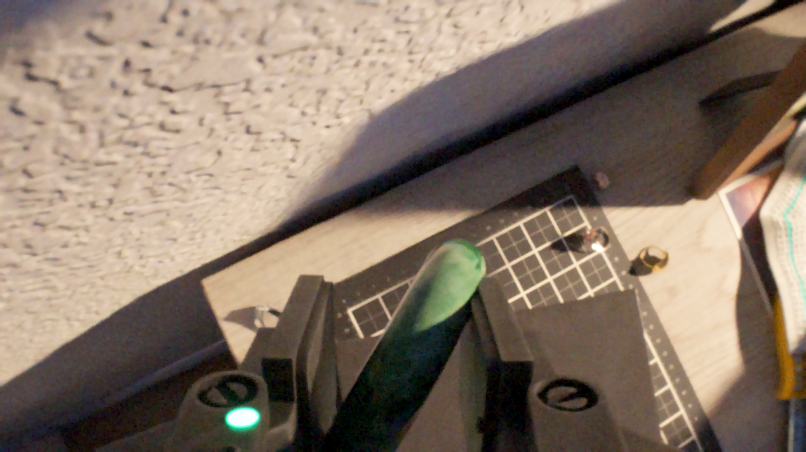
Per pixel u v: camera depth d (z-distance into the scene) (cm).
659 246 47.4
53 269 29.8
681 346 46.0
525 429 8.3
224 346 114.8
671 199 48.3
